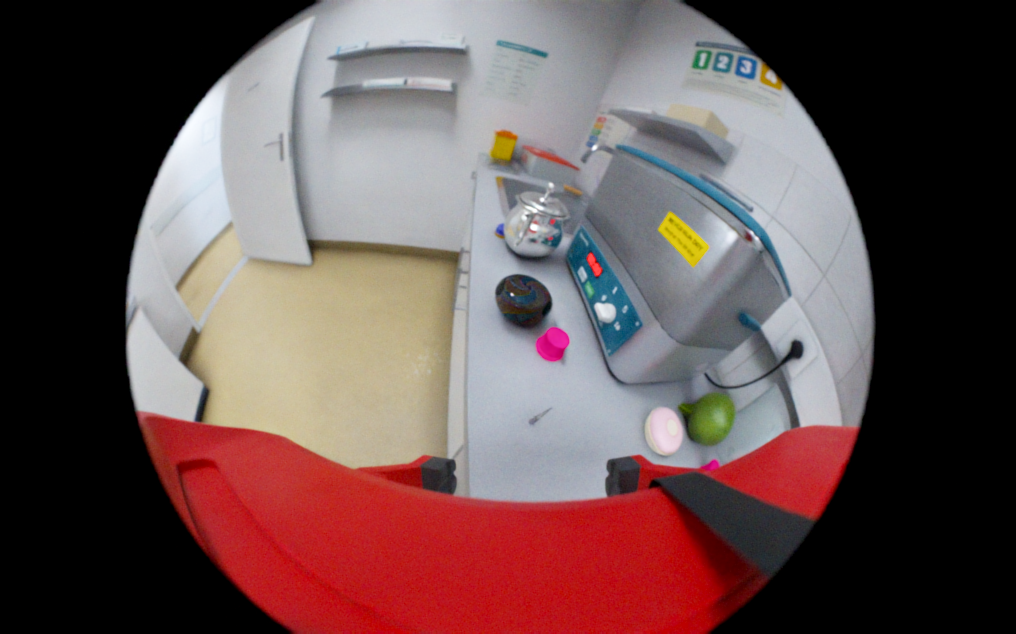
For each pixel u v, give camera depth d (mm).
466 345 297
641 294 251
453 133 1051
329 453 761
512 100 898
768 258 104
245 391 715
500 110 952
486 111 953
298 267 1359
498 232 458
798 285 179
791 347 172
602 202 334
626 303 273
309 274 1351
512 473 196
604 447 234
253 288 1099
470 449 203
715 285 155
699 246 166
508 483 189
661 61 324
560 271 445
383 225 1503
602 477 208
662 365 251
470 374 256
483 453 203
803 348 143
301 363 967
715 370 404
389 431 932
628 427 258
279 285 1204
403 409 1021
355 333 1195
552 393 266
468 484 183
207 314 777
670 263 206
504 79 782
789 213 165
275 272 1257
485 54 635
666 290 212
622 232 288
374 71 597
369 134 947
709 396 246
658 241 223
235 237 1318
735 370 349
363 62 513
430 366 1211
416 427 985
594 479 206
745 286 137
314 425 810
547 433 232
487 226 489
